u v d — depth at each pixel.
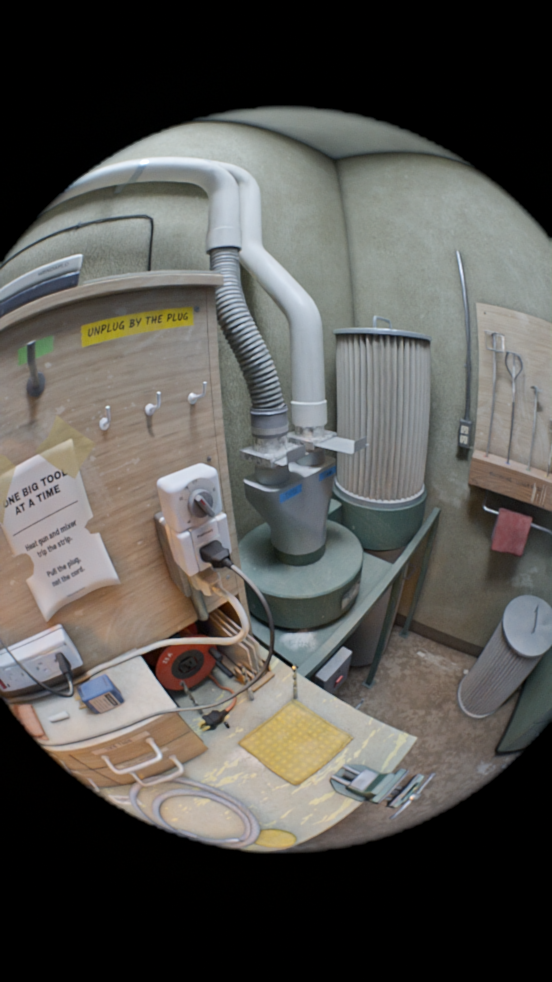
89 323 0.229
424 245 0.877
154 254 0.568
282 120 0.405
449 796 0.385
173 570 0.360
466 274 0.810
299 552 0.781
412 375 0.874
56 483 0.244
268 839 0.133
